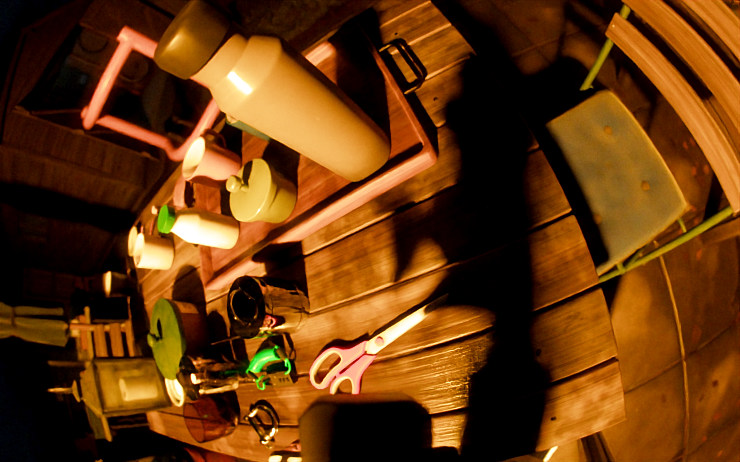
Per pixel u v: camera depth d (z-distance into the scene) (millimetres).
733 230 376
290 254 425
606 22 809
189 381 391
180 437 541
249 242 464
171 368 435
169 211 369
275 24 1987
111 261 3271
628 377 653
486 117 318
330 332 372
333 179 399
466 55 341
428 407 295
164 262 592
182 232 394
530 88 981
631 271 722
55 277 3513
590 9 846
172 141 1669
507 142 302
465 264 306
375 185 338
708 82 189
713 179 548
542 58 963
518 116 299
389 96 379
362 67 413
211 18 142
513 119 301
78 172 1953
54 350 2550
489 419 261
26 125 1310
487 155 312
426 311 310
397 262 344
